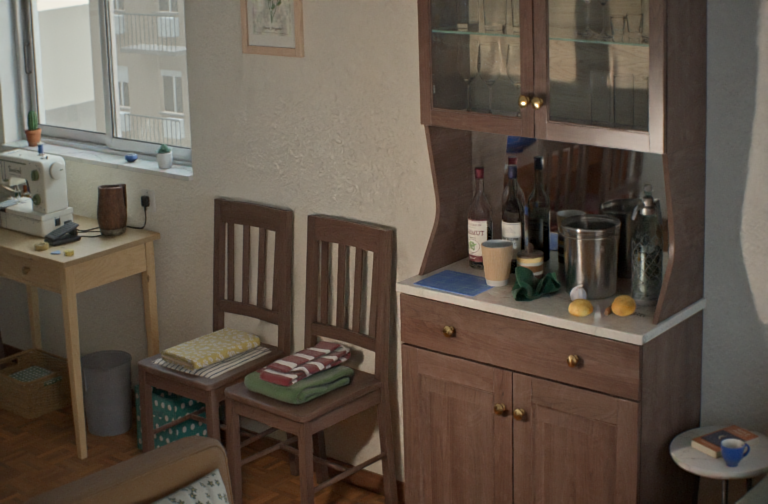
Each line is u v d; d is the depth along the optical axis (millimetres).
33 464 5580
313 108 5086
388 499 5048
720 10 3914
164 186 5749
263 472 5436
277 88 5194
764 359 4018
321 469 5281
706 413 4187
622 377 3882
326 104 5038
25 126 6551
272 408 4718
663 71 3764
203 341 5239
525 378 4119
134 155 5903
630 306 3955
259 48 5189
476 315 4204
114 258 5632
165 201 5762
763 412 4050
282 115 5201
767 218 3932
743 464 3809
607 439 3959
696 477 3998
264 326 5482
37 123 6393
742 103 3921
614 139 3912
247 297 5387
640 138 3853
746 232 3987
